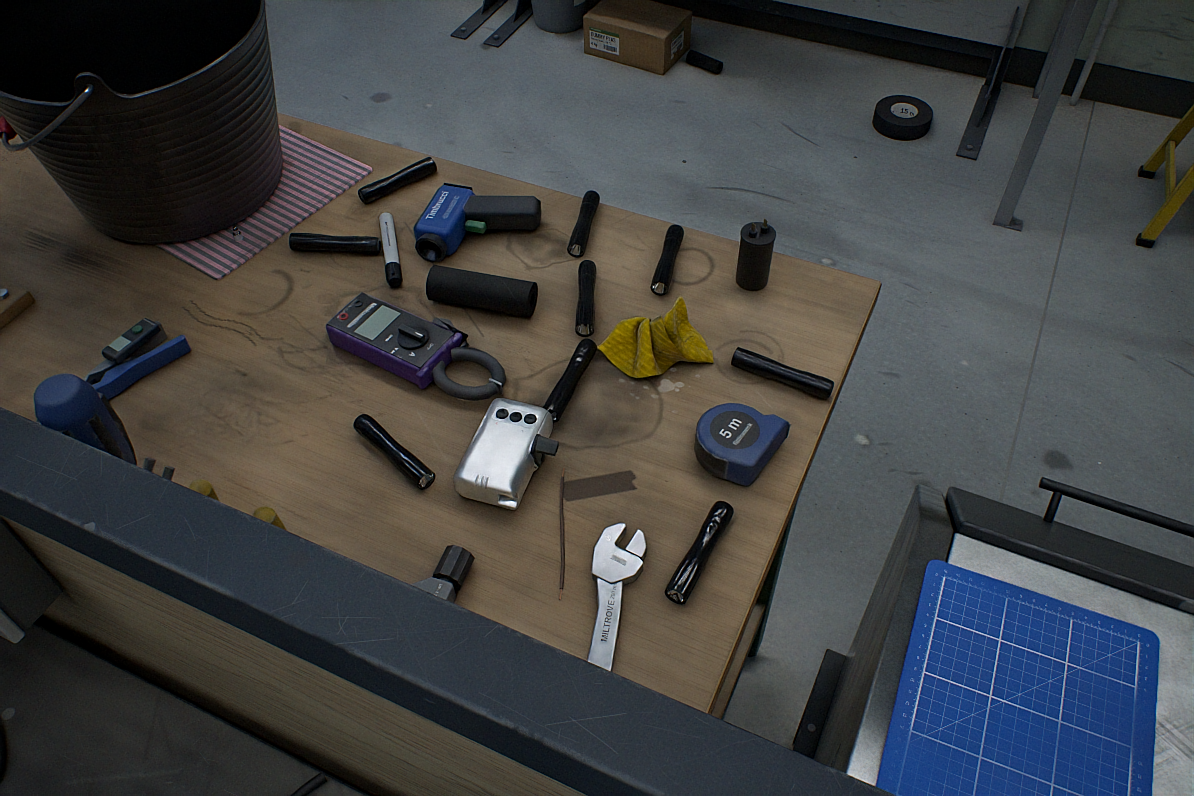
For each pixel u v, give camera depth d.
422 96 3.037
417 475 0.916
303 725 0.596
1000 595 0.775
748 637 1.566
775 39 3.238
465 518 0.907
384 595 0.426
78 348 1.062
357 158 1.291
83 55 1.212
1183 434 2.102
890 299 2.396
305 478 0.941
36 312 1.101
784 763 0.375
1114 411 2.148
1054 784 0.677
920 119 2.826
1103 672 0.731
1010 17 2.830
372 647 0.410
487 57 3.188
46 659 0.678
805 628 1.809
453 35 3.273
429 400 1.005
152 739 0.639
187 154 1.067
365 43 3.259
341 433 0.977
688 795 0.368
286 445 0.968
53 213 1.221
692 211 2.637
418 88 3.068
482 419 0.987
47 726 0.646
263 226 1.193
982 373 2.228
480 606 0.846
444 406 0.999
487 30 3.305
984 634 0.753
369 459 0.955
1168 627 0.758
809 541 1.935
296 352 1.054
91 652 0.683
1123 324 2.327
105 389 1.000
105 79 1.243
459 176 1.261
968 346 2.286
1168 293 2.396
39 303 1.111
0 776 0.625
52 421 0.495
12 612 0.579
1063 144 2.819
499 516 0.908
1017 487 2.015
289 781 0.620
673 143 2.850
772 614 1.830
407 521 0.906
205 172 1.100
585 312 1.057
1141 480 2.023
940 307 2.375
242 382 1.025
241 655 0.539
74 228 1.201
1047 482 1.009
